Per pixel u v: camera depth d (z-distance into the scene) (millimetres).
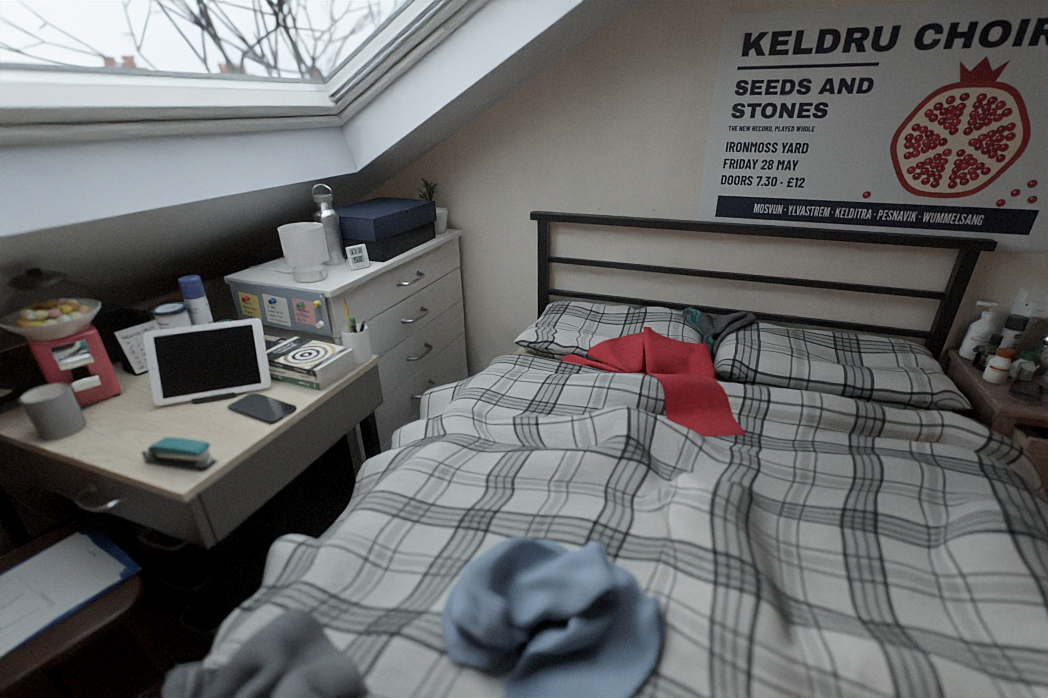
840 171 1594
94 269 1348
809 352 1540
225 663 704
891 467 1121
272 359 1246
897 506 1037
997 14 1332
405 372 1860
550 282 2110
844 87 1505
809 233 1640
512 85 1778
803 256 1735
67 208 1020
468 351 2411
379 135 1711
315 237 1422
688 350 1586
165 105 1135
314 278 1468
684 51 1610
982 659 752
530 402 1415
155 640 1088
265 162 1455
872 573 880
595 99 1759
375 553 927
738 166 1689
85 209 1048
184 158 1246
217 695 673
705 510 941
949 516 1008
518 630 744
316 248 1432
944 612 822
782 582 873
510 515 1024
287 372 1241
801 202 1667
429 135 1838
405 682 719
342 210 1721
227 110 1291
